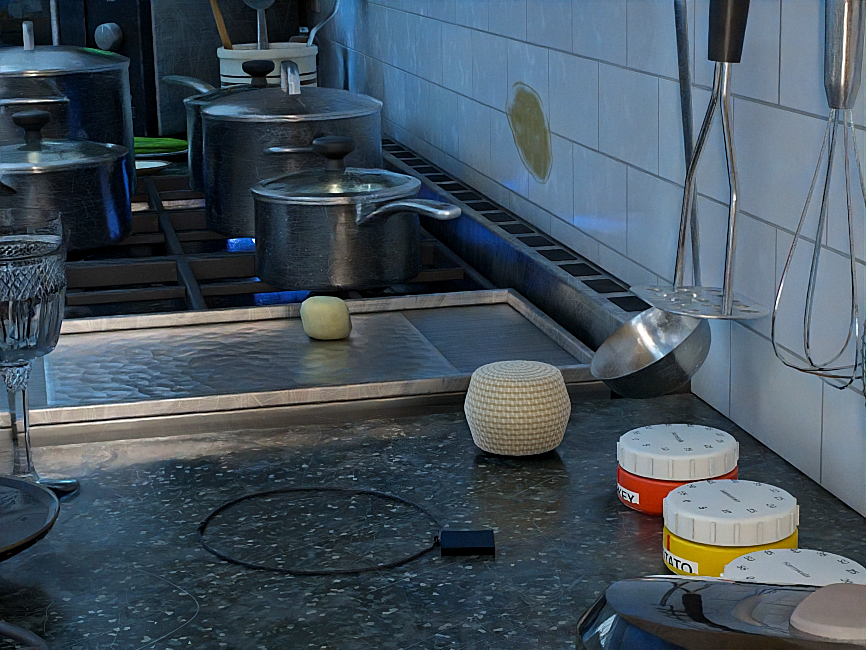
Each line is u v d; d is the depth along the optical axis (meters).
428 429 1.242
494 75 1.834
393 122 2.399
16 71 2.085
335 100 1.923
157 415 1.257
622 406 1.286
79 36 2.822
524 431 1.153
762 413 1.184
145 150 2.609
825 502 1.071
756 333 1.185
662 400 1.299
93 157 1.877
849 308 1.041
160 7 2.784
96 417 1.246
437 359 1.392
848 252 1.037
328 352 1.423
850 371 1.046
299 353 1.422
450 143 2.062
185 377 1.357
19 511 0.996
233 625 0.908
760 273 1.171
